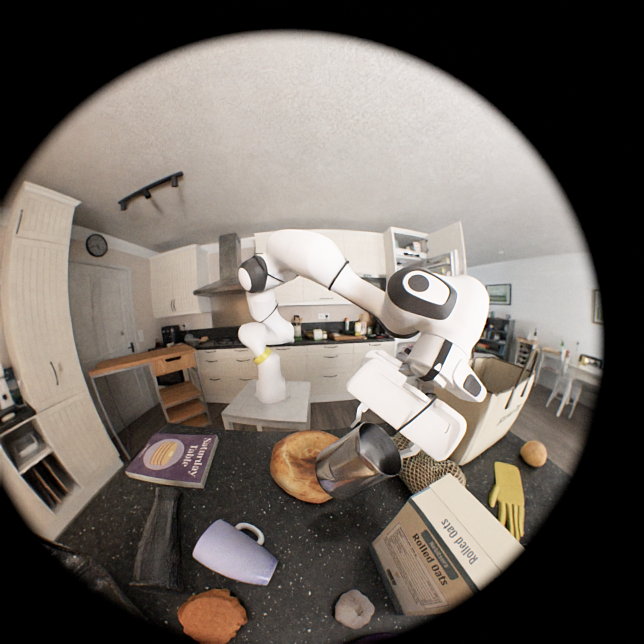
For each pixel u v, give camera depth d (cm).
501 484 13.1
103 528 11.1
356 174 95.0
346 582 9.7
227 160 78.0
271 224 190.7
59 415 51.0
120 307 157.2
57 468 47.6
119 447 115.1
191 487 28.6
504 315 198.8
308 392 83.3
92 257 106.3
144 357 129.3
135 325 182.4
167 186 88.0
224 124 47.2
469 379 14.6
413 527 8.9
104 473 74.2
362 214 159.9
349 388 25.0
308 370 205.1
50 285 47.8
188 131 45.5
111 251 130.0
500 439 24.4
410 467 25.4
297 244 30.7
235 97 30.6
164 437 41.9
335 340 199.9
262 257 39.8
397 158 67.6
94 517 12.1
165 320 248.0
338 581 10.2
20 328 29.4
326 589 9.1
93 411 79.7
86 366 109.0
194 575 10.0
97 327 124.7
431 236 150.9
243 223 180.7
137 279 180.7
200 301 219.0
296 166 91.0
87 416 73.5
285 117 47.0
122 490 22.0
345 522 20.9
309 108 40.3
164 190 91.4
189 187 97.7
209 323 257.1
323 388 209.9
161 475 28.2
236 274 215.9
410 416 19.0
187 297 212.1
